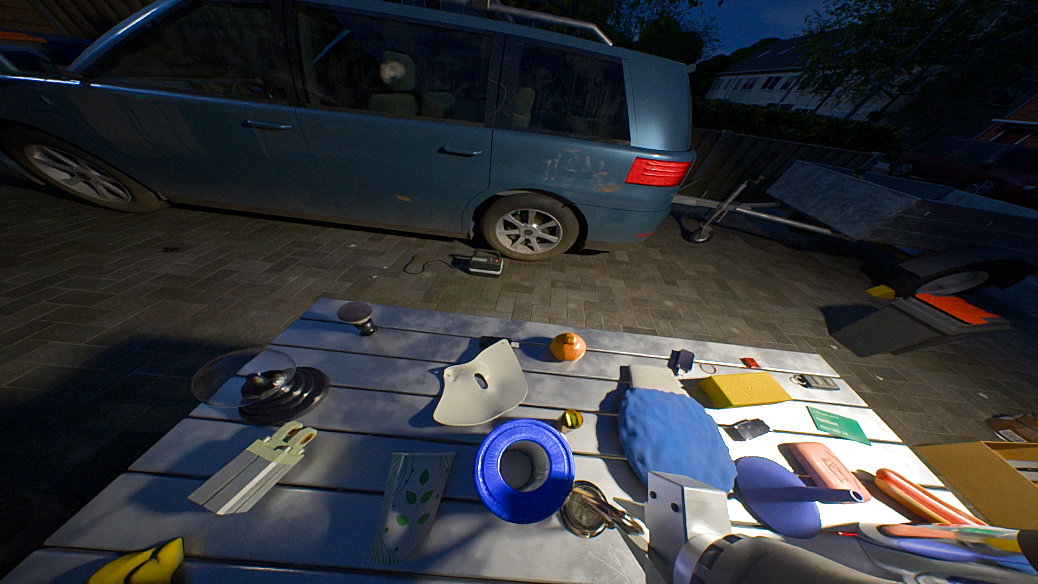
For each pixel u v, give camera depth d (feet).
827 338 5.425
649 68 3.826
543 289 5.602
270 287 4.717
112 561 0.837
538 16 3.613
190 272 4.778
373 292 4.927
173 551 0.878
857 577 0.388
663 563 0.628
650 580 0.642
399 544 0.874
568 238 5.585
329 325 1.732
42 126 4.404
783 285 6.937
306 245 5.850
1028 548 0.802
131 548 0.902
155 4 3.628
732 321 5.499
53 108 4.189
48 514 1.946
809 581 0.391
